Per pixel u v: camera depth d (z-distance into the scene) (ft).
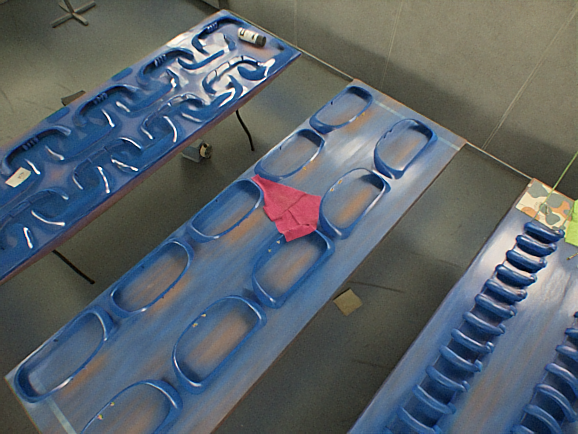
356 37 9.889
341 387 7.049
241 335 5.123
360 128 6.927
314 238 5.828
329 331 7.569
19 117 10.798
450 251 8.370
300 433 6.690
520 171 9.180
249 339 5.093
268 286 5.460
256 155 9.862
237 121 10.482
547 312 5.168
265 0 11.307
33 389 4.838
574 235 5.730
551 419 4.393
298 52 8.052
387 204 6.100
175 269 5.628
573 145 7.832
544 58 7.084
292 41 11.729
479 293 5.328
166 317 5.270
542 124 7.997
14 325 7.779
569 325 5.072
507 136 8.780
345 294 7.888
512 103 8.132
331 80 11.217
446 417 4.568
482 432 4.477
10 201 6.320
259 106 10.751
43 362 5.004
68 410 4.707
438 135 6.800
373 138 6.800
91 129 7.091
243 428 6.751
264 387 7.083
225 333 5.141
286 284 5.469
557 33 6.656
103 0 13.684
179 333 5.156
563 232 5.549
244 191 6.295
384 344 7.416
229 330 5.160
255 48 8.153
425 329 5.100
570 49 6.692
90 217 6.311
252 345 5.053
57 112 7.332
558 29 6.613
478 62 8.056
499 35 7.381
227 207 6.147
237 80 7.658
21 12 13.469
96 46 12.336
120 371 4.927
